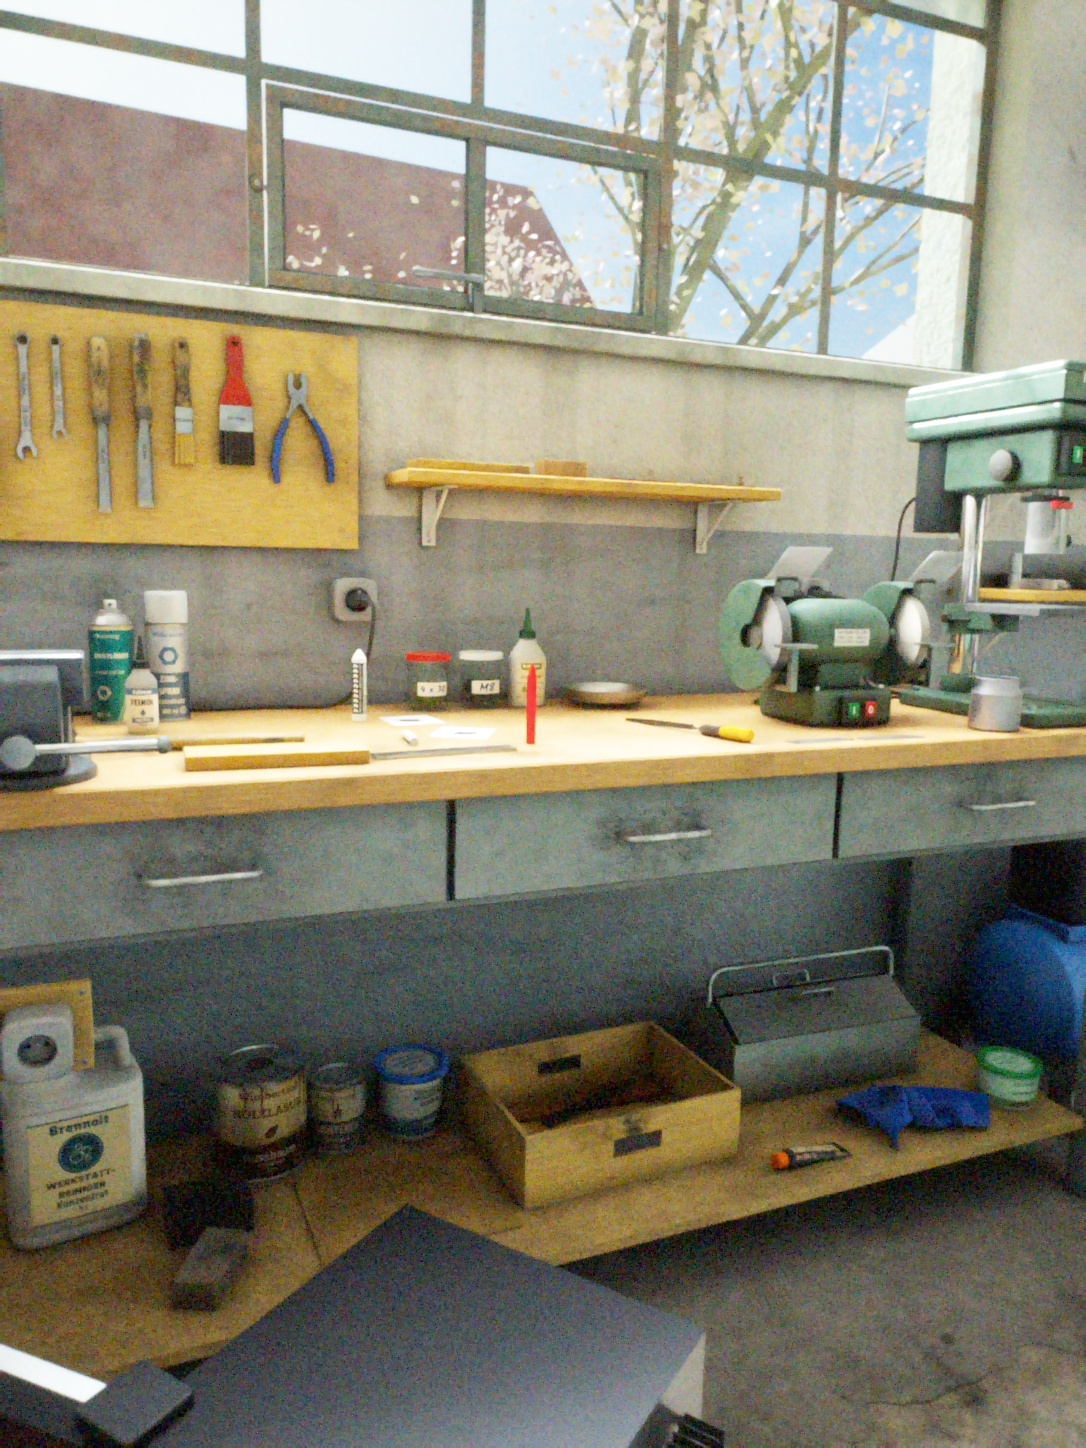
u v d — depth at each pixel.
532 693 1.500
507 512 1.949
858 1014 2.084
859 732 1.695
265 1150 1.708
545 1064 2.157
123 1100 1.568
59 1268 1.499
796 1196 1.724
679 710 1.901
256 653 1.811
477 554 1.938
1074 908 2.259
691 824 1.528
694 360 2.019
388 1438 0.873
